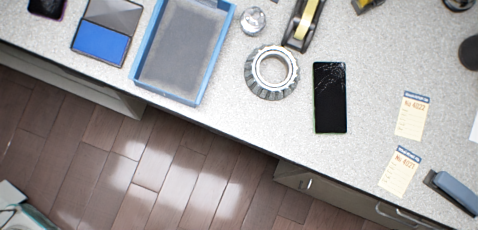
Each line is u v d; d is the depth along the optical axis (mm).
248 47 951
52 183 1783
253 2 953
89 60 912
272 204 1887
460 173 1005
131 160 1820
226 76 945
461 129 1007
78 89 1701
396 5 991
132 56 922
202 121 938
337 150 972
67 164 1790
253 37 952
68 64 907
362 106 980
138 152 1824
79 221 1794
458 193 950
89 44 899
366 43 982
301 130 963
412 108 993
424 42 998
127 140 1819
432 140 998
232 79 946
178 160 1842
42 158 1779
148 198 1827
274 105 957
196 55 932
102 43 902
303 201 1903
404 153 989
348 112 976
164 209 1834
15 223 1555
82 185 1796
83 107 1799
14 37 895
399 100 990
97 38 901
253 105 951
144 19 926
